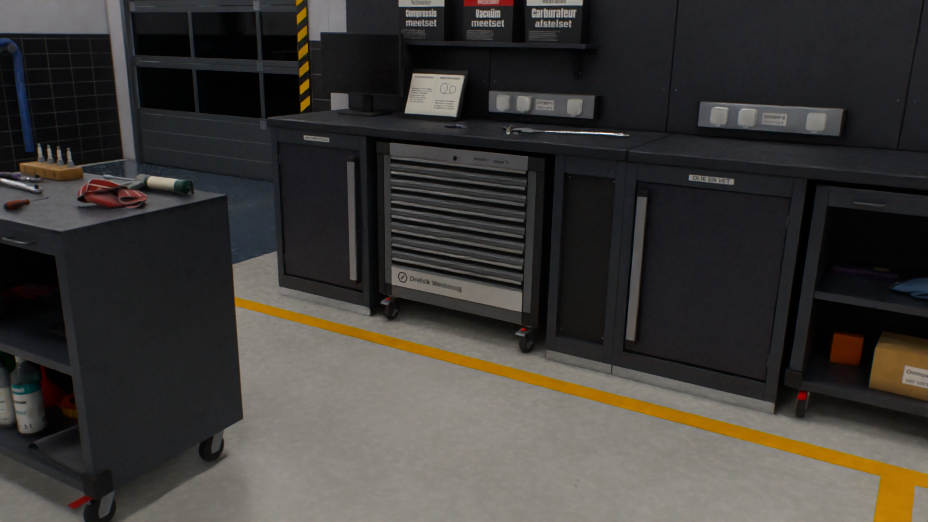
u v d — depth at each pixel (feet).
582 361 11.466
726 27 11.326
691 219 10.129
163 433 7.957
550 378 11.126
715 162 9.720
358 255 13.313
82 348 6.986
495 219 11.784
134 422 7.616
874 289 9.653
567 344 11.513
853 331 11.156
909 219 10.451
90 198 7.484
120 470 7.560
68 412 8.694
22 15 25.558
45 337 7.806
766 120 11.148
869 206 9.001
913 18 10.105
